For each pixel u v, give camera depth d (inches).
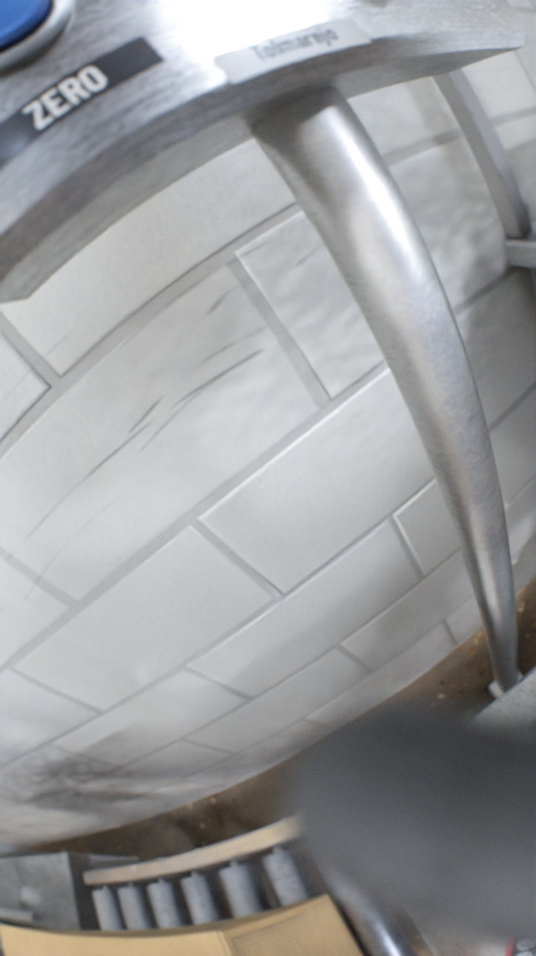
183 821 35.25
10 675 18.71
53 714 21.54
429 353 5.70
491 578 10.03
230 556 19.59
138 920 10.42
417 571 25.82
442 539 24.94
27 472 14.14
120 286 12.22
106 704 22.50
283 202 12.45
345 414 17.73
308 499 19.35
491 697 29.78
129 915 10.65
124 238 11.43
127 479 15.84
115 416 14.46
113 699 22.42
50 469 14.46
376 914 7.93
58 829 35.17
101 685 21.40
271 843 12.59
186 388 14.91
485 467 7.34
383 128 11.66
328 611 24.38
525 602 34.07
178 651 21.84
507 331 18.67
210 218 12.02
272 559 20.47
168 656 21.80
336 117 3.49
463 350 5.90
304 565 21.48
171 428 15.47
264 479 17.96
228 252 12.92
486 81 10.78
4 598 16.31
